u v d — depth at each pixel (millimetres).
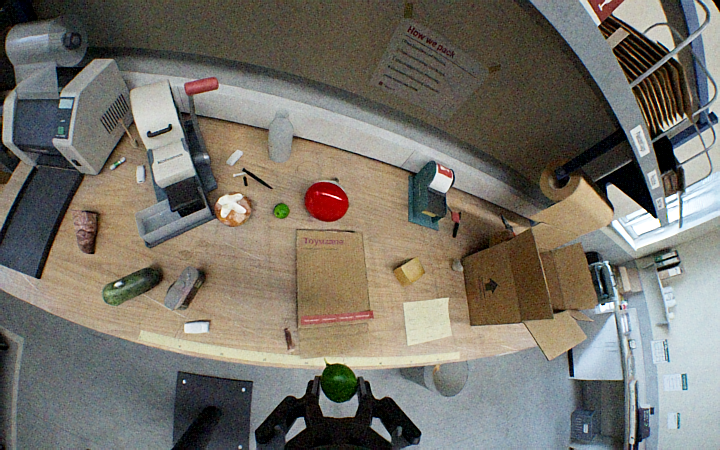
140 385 801
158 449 695
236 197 499
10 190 249
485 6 332
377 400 187
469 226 856
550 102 514
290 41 448
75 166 342
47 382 512
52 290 272
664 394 1061
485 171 863
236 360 413
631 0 180
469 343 647
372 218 689
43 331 602
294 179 639
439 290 681
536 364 1899
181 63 460
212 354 398
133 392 767
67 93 245
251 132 645
